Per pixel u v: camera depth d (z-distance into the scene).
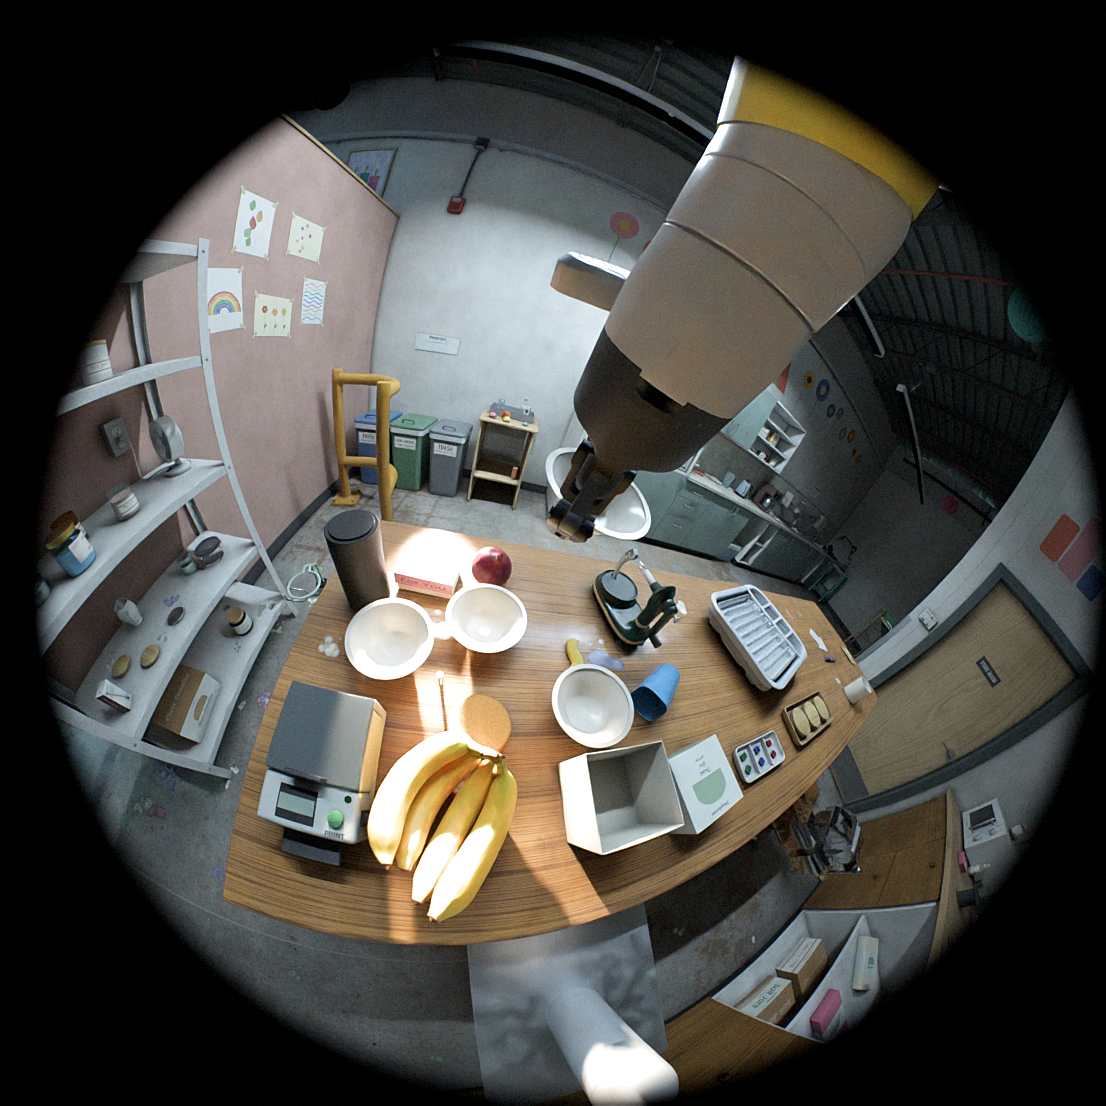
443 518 2.000
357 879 0.112
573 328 1.753
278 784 0.116
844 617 3.789
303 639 0.274
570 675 0.371
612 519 0.296
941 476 1.890
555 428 2.405
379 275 1.047
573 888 0.180
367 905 0.096
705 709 0.445
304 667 0.250
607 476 0.130
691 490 2.427
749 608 0.723
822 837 0.563
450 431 1.835
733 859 0.750
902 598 2.646
